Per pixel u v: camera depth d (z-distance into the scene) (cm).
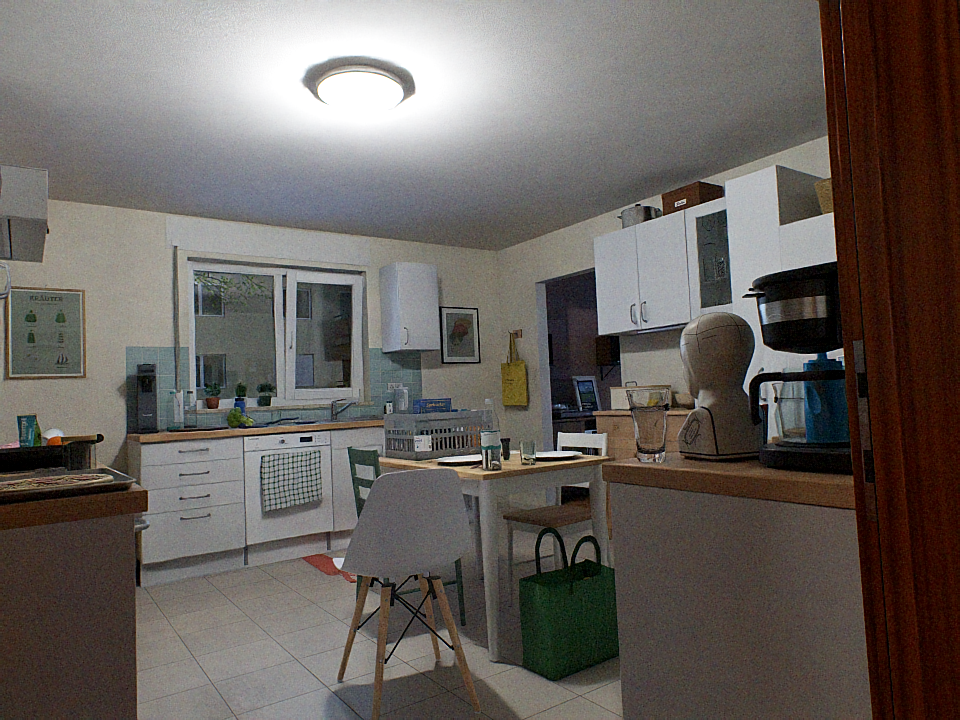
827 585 95.4
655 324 428.6
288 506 428.0
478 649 270.0
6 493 110.2
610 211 504.9
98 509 116.0
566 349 670.1
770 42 265.9
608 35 254.7
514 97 303.9
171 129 322.4
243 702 232.0
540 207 485.3
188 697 238.2
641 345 480.9
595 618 251.4
